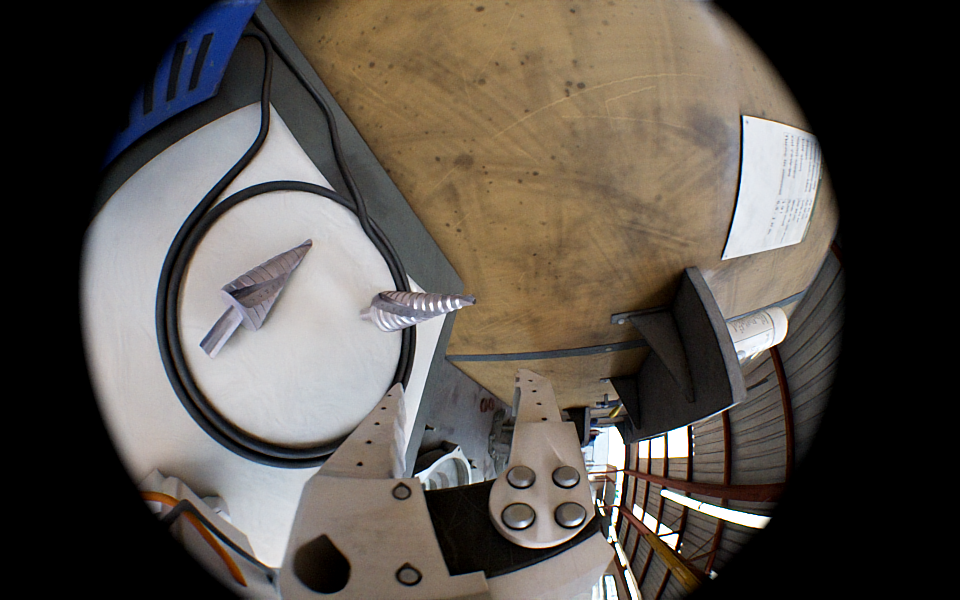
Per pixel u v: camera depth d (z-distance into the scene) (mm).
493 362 550
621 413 935
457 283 305
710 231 147
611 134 130
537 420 62
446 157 189
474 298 115
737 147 61
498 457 728
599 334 360
